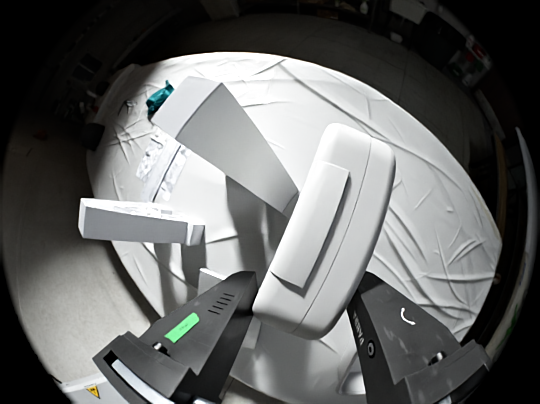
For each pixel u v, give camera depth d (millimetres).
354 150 65
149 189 362
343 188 63
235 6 1168
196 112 73
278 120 294
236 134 103
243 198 297
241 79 325
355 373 207
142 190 369
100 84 711
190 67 386
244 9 1320
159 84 428
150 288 335
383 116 243
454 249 185
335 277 62
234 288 80
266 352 263
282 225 278
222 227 303
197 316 57
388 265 228
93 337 209
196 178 326
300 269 64
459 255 178
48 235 258
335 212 63
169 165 350
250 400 364
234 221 298
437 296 186
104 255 575
